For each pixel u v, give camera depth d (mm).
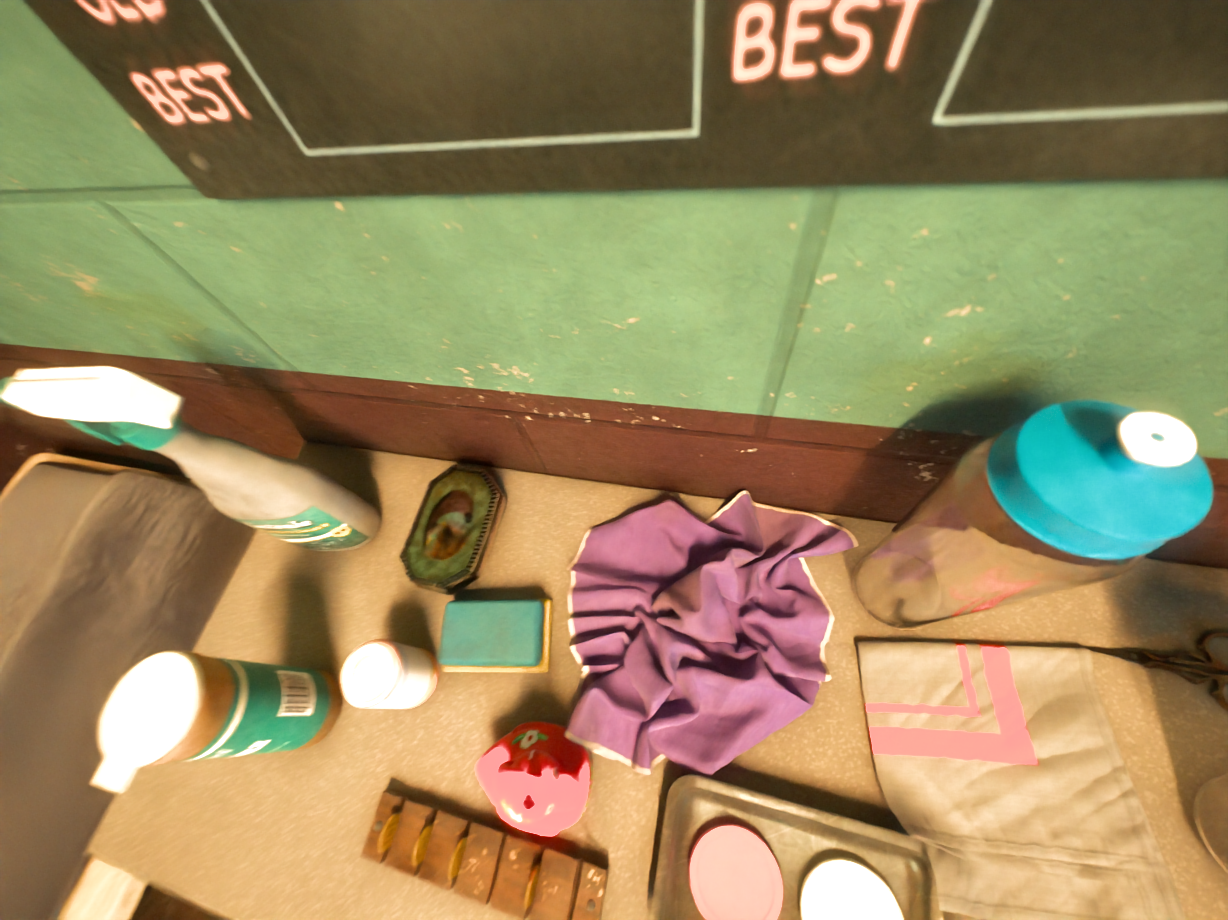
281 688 380
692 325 272
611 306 273
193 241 306
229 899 391
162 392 316
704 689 386
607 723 390
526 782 316
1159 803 321
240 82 196
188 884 401
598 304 274
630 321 280
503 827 380
